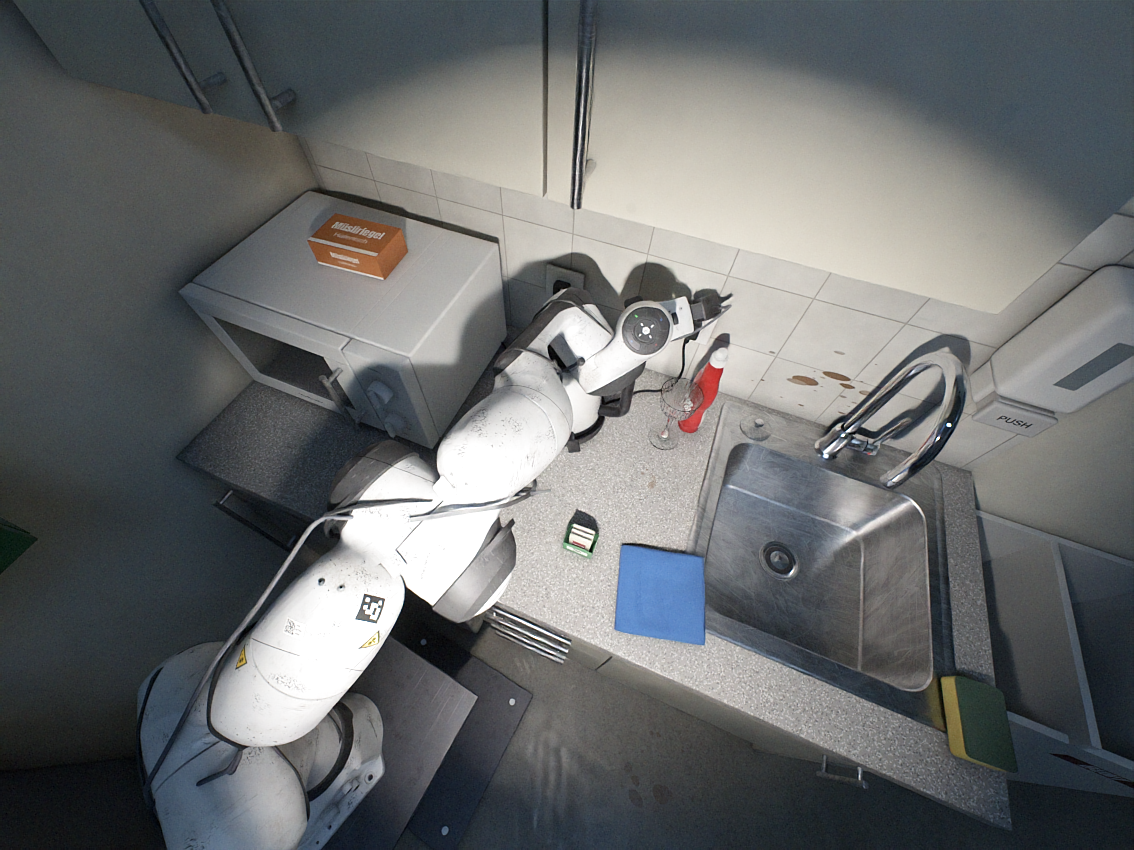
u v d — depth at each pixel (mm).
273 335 781
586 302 688
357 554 415
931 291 385
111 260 707
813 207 369
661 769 1377
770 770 1383
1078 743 807
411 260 849
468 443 438
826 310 782
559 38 345
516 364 551
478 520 456
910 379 739
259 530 1097
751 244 413
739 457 1005
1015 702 941
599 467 924
